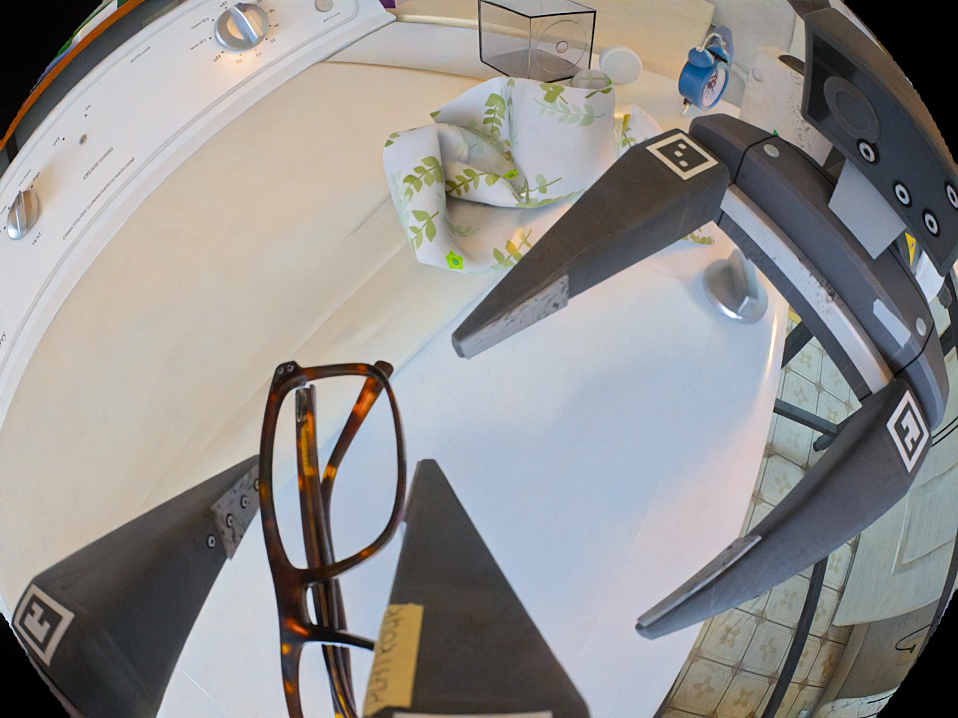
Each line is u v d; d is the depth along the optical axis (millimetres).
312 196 271
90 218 272
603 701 154
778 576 81
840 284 104
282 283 240
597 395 217
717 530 185
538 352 228
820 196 101
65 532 168
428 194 201
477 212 243
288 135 307
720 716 784
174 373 217
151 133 295
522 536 189
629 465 201
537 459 204
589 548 185
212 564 85
